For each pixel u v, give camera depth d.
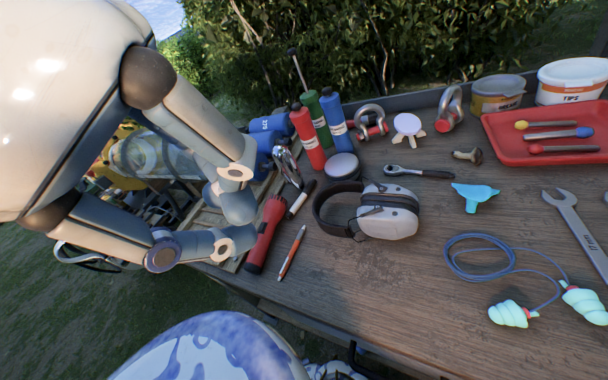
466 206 0.373
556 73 0.443
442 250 0.349
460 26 1.744
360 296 0.348
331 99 0.525
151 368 0.246
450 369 0.247
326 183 0.586
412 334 0.286
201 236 0.121
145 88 0.059
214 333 0.252
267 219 0.511
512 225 0.332
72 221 0.075
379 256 0.385
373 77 2.181
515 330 0.248
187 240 0.114
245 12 2.484
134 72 0.056
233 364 0.218
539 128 0.437
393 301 0.324
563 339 0.227
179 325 0.283
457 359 0.251
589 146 0.356
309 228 0.496
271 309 0.904
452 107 0.533
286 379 0.199
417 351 0.271
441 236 0.366
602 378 0.199
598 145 0.362
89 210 0.080
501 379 0.225
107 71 0.052
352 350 0.358
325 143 0.695
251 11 2.330
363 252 0.402
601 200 0.306
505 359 0.235
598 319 0.213
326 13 1.906
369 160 0.585
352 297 0.352
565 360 0.216
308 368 0.660
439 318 0.286
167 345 0.261
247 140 0.100
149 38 0.078
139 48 0.059
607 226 0.281
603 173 0.330
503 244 0.319
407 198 0.370
